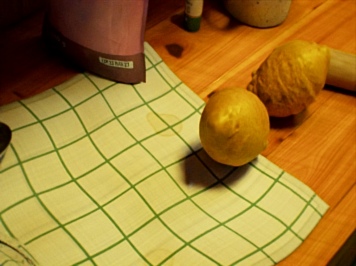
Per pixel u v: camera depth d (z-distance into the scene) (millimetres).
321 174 796
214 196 751
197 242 703
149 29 957
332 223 744
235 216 734
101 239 691
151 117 828
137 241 695
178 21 979
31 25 932
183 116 836
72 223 701
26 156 758
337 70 889
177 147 797
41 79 854
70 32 846
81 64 872
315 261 705
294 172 793
